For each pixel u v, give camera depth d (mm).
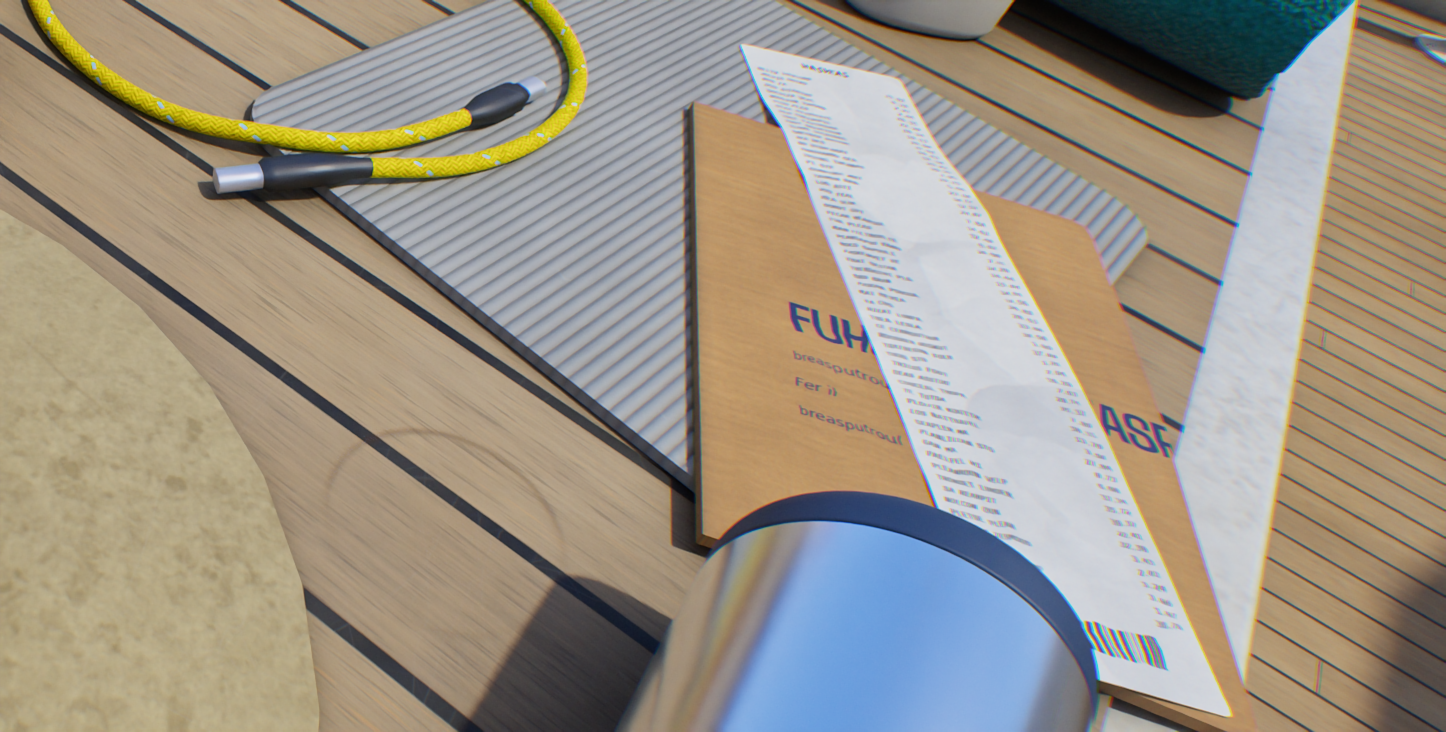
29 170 378
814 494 257
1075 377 390
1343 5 507
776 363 367
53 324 323
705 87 482
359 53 452
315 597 290
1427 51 2304
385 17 483
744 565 249
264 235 378
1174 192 504
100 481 288
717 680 223
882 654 217
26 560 265
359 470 320
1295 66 631
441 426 336
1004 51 567
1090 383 390
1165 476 369
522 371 357
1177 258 469
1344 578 1261
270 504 301
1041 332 403
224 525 292
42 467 285
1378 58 2253
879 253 417
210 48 444
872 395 365
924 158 471
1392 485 1383
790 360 369
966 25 556
